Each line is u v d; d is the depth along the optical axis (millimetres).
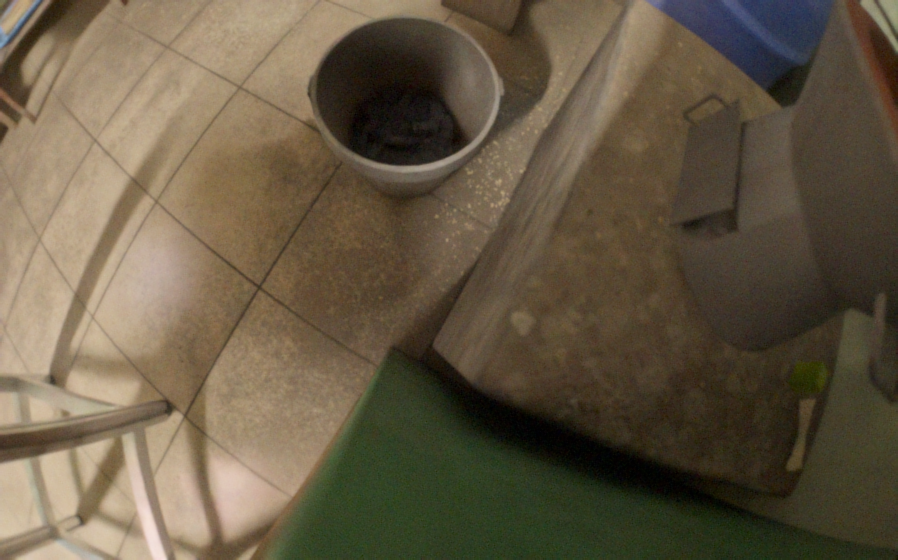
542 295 273
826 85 126
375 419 165
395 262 697
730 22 440
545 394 248
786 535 106
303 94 813
